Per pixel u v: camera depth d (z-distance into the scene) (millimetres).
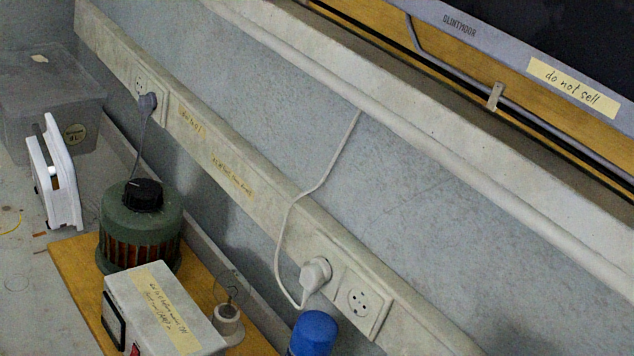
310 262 747
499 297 591
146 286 775
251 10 716
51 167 909
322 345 682
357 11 647
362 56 589
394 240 696
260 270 944
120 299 743
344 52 605
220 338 730
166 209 897
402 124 576
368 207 721
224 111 937
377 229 715
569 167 474
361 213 732
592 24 319
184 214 1047
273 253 905
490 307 602
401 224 682
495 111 535
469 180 525
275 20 683
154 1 1061
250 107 877
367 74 586
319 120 761
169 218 880
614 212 420
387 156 679
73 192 934
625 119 315
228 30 885
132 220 853
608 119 323
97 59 1345
